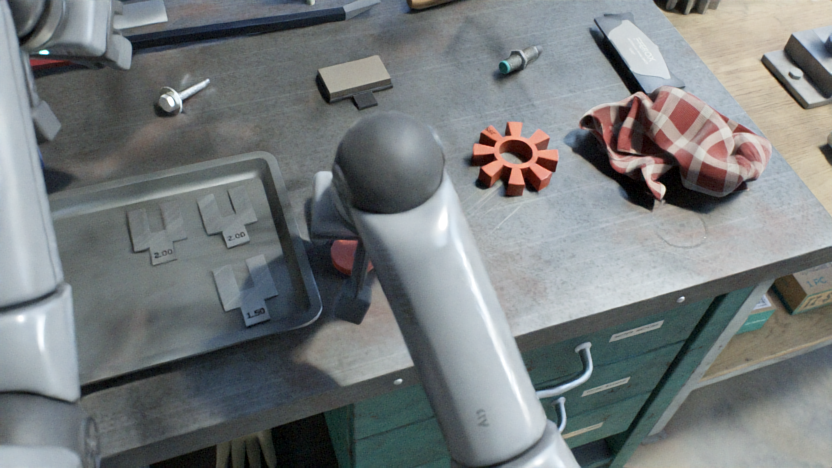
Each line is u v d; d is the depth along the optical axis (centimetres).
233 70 91.2
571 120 88.9
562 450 53.3
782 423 160.5
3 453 42.5
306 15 95.9
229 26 93.3
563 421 100.1
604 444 134.3
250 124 86.0
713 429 158.9
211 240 75.8
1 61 47.1
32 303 50.5
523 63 92.4
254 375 67.5
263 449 129.6
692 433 158.2
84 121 85.0
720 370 140.6
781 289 149.4
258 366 68.0
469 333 50.9
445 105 89.4
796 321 147.9
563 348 89.0
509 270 75.6
